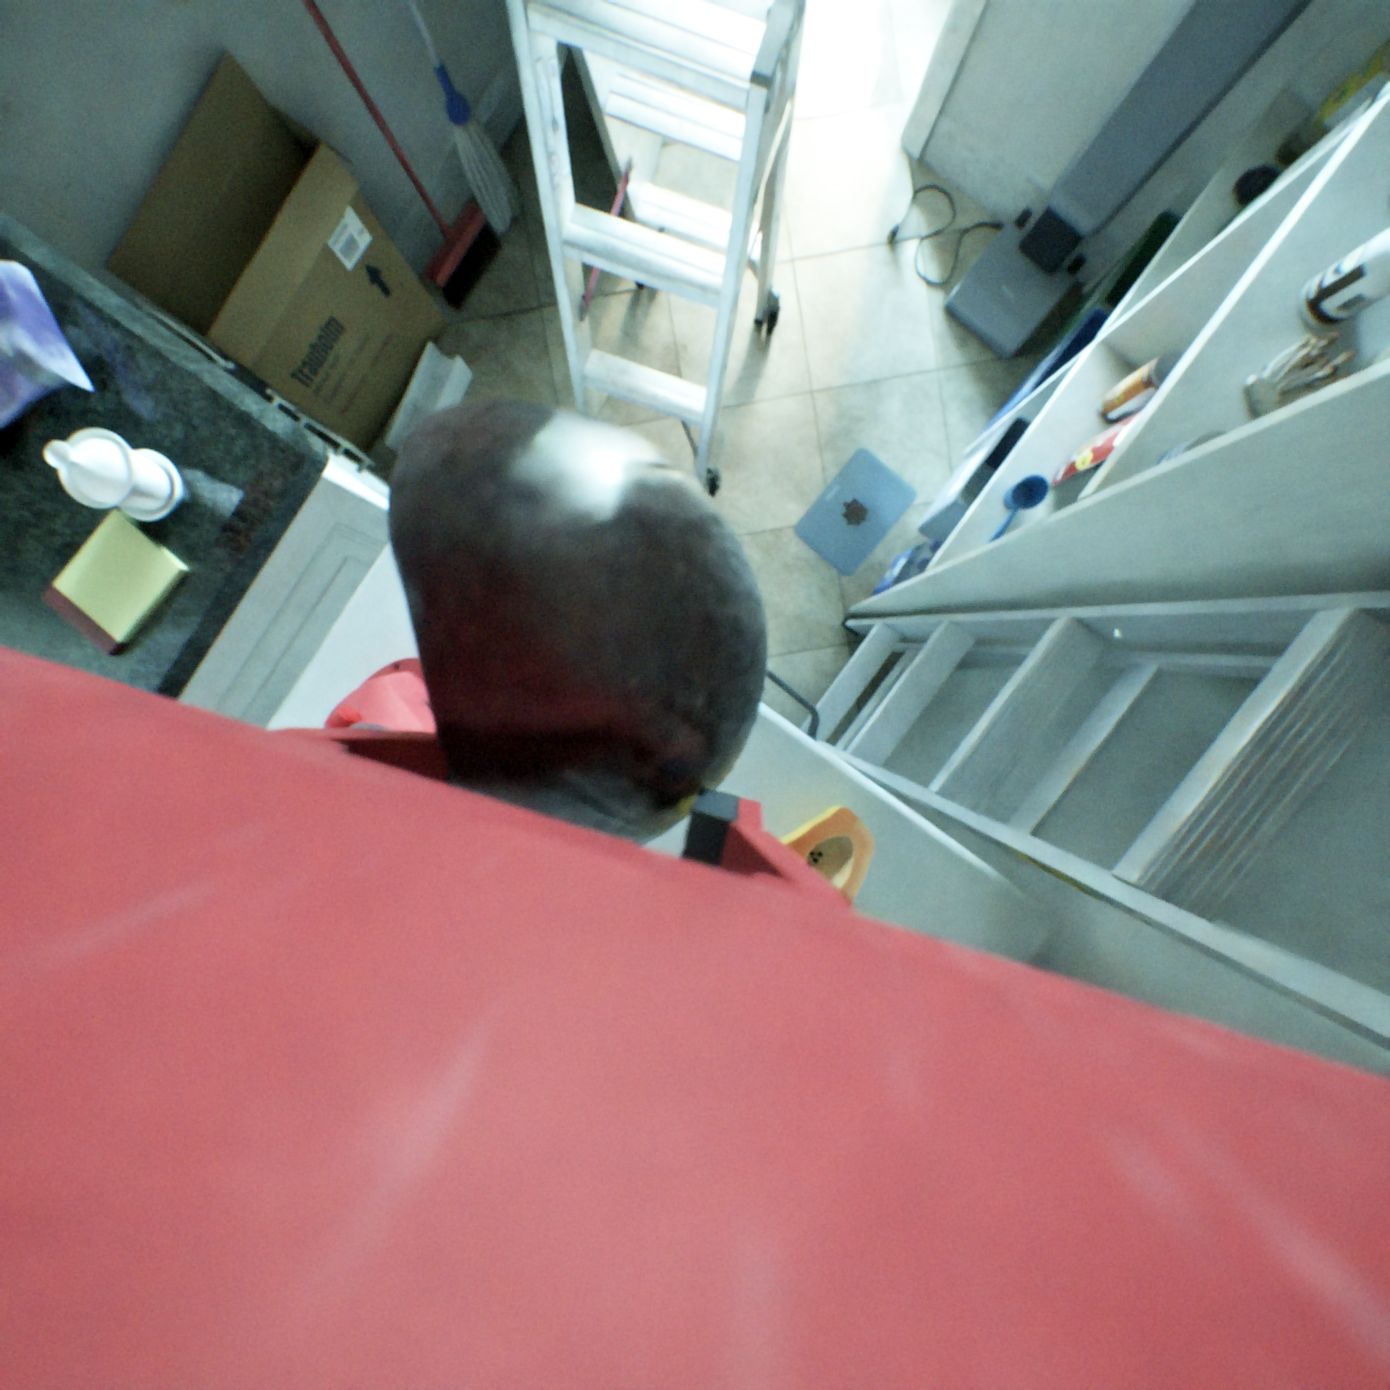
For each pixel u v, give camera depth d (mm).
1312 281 506
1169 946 462
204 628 456
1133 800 584
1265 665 451
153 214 811
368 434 1280
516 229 1278
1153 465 523
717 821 70
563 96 1257
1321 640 366
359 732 68
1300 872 413
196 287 906
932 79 1111
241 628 505
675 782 78
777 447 1304
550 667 59
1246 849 366
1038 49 987
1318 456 356
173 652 447
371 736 67
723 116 760
